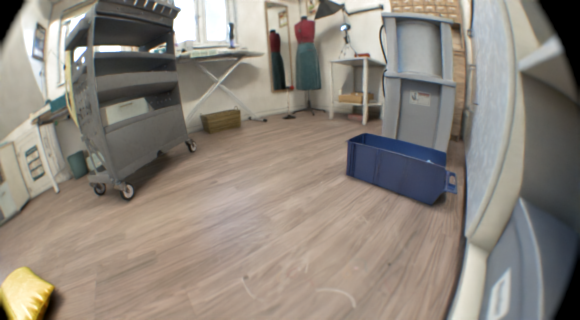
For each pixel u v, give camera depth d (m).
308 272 0.395
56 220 0.516
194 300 0.326
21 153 0.541
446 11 0.810
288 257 0.442
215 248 0.478
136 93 0.749
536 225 0.073
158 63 0.941
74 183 1.014
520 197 0.144
